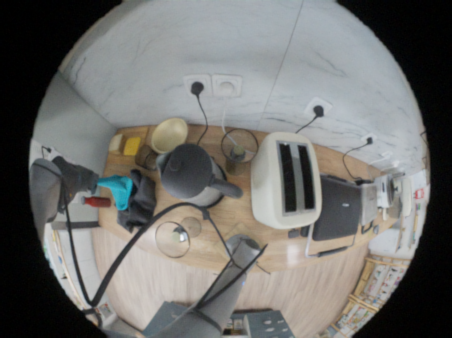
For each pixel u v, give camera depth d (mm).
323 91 220
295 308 913
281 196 253
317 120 344
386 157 290
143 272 1039
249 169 462
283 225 239
